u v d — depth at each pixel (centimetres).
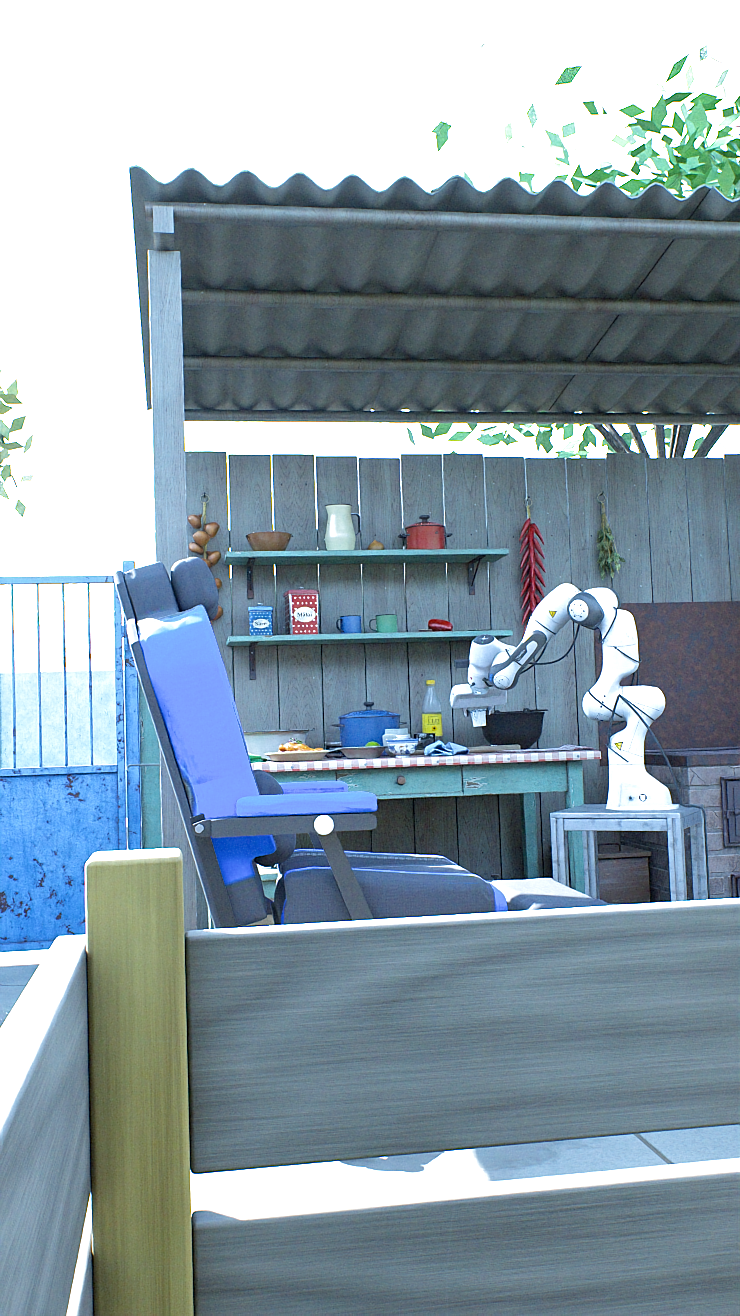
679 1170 66.8
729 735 488.6
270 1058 62.8
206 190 328.0
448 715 471.3
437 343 433.5
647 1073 65.9
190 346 424.2
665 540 490.8
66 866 455.2
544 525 483.2
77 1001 54.5
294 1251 62.3
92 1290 58.9
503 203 346.9
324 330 415.7
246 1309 61.7
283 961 63.2
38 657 458.8
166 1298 59.2
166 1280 59.3
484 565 478.1
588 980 65.7
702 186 344.9
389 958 64.1
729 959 67.1
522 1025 65.0
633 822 351.6
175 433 327.2
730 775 413.0
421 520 475.3
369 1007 63.8
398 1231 63.2
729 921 67.2
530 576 475.0
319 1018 63.3
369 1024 63.7
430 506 476.3
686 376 469.5
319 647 465.4
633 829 351.5
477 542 478.4
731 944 67.2
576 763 408.8
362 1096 63.4
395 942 64.2
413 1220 63.3
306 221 335.2
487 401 484.9
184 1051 60.3
